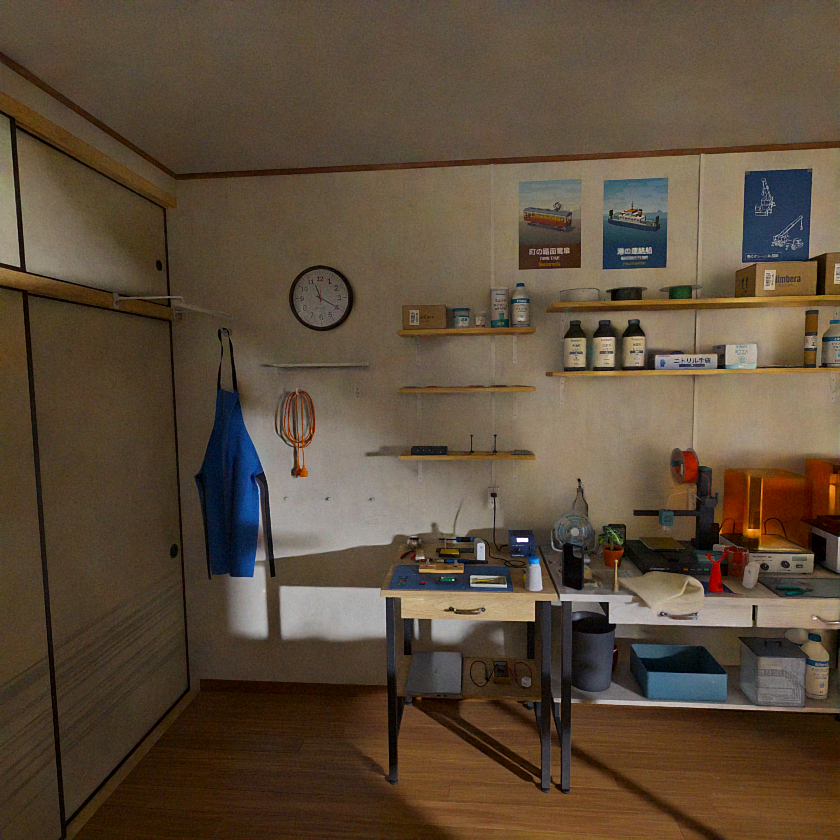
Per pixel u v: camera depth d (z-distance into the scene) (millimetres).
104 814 1834
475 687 2141
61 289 1706
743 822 1764
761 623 1785
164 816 1822
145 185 2153
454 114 1865
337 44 1467
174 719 2339
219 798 1897
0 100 1489
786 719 2287
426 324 2179
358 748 2144
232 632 2526
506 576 1982
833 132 2046
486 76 1633
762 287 2026
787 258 2181
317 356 2384
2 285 1516
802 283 2013
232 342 2412
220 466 2455
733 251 2198
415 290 2323
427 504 2395
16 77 1541
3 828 1508
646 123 1952
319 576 2466
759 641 2056
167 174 2309
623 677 2197
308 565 2466
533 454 2210
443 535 2400
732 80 1675
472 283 2300
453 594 1852
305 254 2352
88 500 1893
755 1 1321
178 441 2472
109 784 1969
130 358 2132
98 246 1953
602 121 1932
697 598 1762
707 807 1827
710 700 2025
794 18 1386
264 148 2117
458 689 2091
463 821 1784
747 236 2188
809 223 2163
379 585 2444
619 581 1868
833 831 1725
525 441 2334
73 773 1813
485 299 2300
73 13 1330
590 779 1962
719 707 2011
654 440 2287
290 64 1557
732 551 2002
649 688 2041
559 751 2111
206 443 2461
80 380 1858
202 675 2557
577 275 2259
